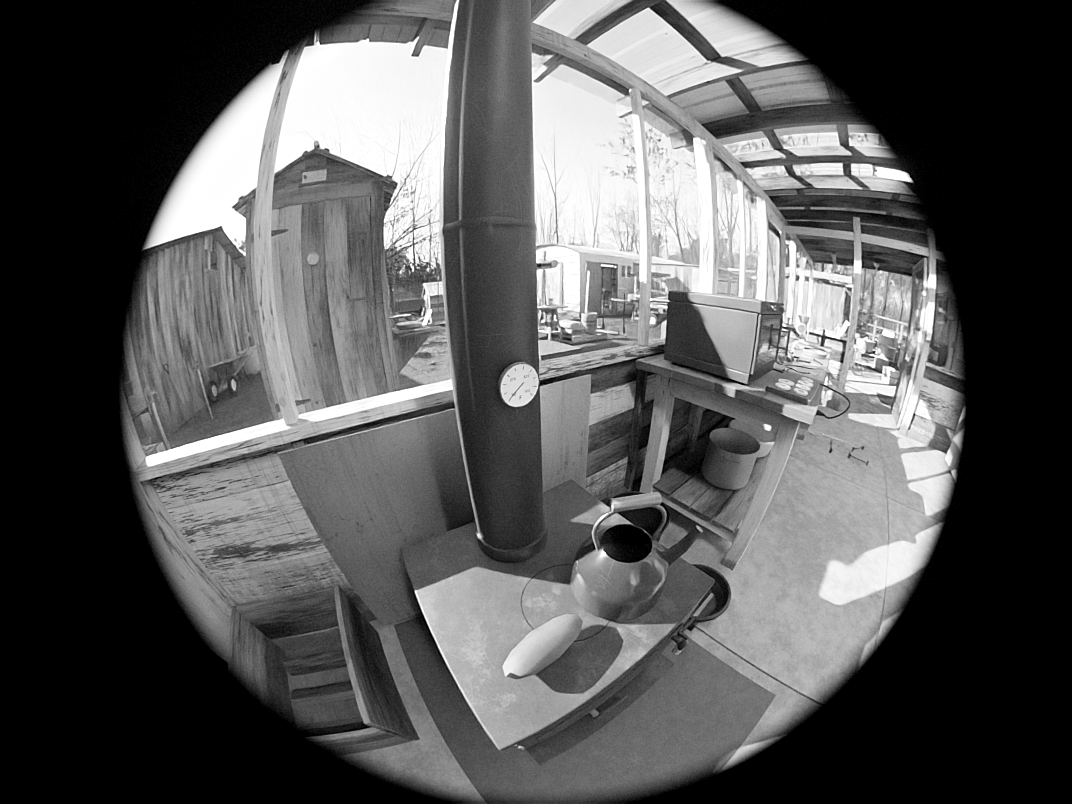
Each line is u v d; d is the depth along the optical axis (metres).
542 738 0.281
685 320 1.015
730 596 0.818
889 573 0.570
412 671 0.654
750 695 0.449
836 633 0.497
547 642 0.342
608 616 0.405
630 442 1.472
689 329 1.009
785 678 0.447
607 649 0.362
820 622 0.587
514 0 0.199
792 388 0.777
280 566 0.613
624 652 0.352
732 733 0.339
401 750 0.349
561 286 10.688
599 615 0.414
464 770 0.326
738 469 1.204
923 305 1.214
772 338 0.974
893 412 1.966
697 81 0.782
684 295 0.992
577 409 1.051
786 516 1.231
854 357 4.108
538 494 0.548
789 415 0.698
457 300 0.394
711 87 0.894
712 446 1.310
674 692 0.561
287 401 0.559
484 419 0.447
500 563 0.557
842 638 0.458
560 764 0.366
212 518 0.451
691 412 1.824
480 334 0.402
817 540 0.997
